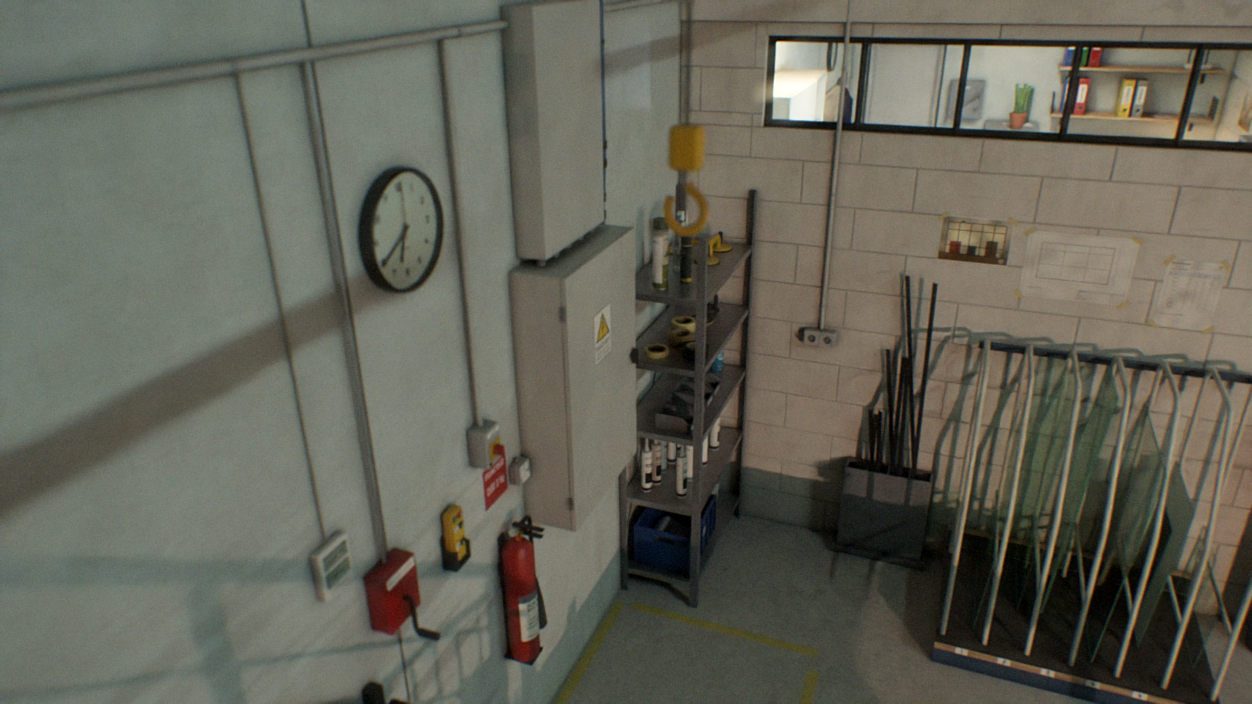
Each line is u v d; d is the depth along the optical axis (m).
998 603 4.062
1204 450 3.867
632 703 3.707
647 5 3.595
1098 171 3.599
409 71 2.191
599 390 3.150
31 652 1.470
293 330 1.939
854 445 4.499
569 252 2.985
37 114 1.350
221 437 1.789
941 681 3.794
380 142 2.125
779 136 4.031
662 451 4.266
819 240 4.150
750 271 4.295
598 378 3.124
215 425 1.769
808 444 4.597
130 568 1.629
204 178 1.657
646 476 4.134
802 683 3.794
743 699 3.718
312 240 1.954
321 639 2.191
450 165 2.421
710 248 4.046
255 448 1.883
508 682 3.279
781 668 3.875
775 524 4.843
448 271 2.489
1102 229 3.679
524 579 3.019
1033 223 3.771
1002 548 3.614
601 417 3.208
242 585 1.906
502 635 3.170
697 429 3.833
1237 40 3.262
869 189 3.972
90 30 1.409
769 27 3.863
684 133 1.635
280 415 1.939
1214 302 3.625
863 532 4.542
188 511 1.737
